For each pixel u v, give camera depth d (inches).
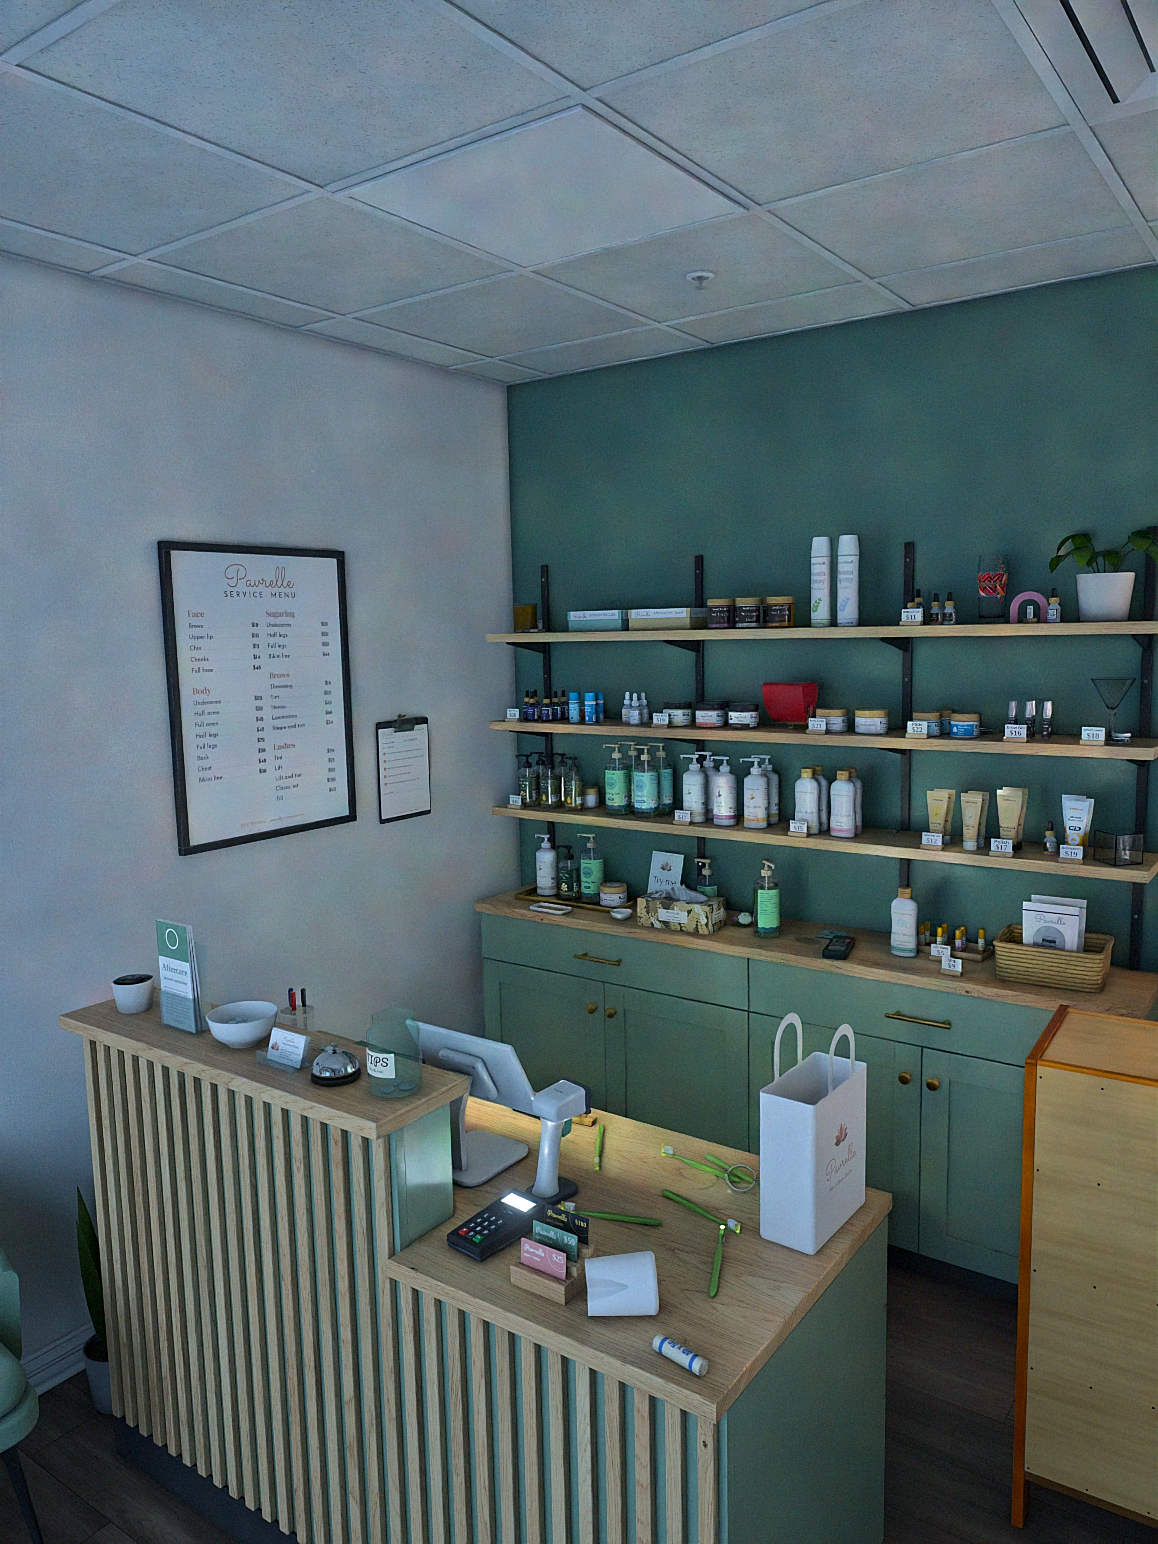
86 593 103.06
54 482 100.01
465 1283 67.33
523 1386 65.07
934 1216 114.19
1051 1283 81.67
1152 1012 108.05
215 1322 84.17
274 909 122.95
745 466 131.13
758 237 95.23
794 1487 65.47
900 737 114.06
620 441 140.76
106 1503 89.36
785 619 122.09
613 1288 62.52
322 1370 77.24
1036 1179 81.38
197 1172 82.35
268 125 72.33
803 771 122.48
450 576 143.22
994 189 85.72
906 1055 113.97
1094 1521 85.49
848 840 119.13
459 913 148.27
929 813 115.21
